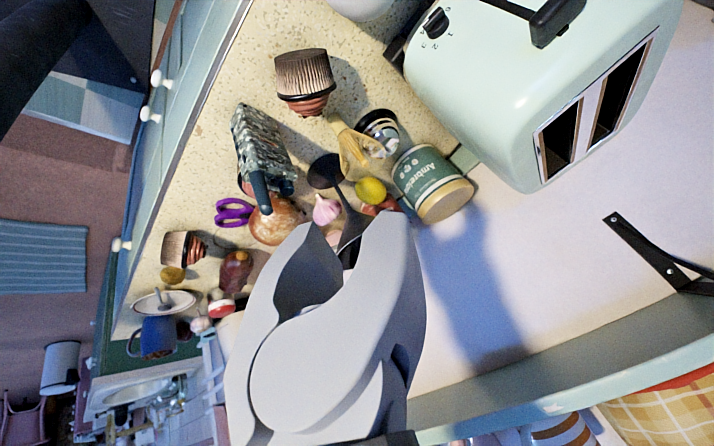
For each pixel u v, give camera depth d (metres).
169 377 1.154
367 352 0.083
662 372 0.182
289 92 0.227
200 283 0.539
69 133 0.884
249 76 0.246
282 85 0.228
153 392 1.323
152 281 0.461
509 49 0.176
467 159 0.495
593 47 0.145
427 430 0.309
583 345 0.308
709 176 0.277
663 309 0.264
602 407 0.243
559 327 0.371
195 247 0.367
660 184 0.313
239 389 0.092
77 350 2.108
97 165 1.029
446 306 0.498
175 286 0.507
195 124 0.263
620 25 0.135
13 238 1.099
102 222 1.271
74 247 1.305
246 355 0.102
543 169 0.274
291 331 0.101
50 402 2.915
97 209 1.197
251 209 0.397
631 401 0.204
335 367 0.084
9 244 1.112
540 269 0.400
